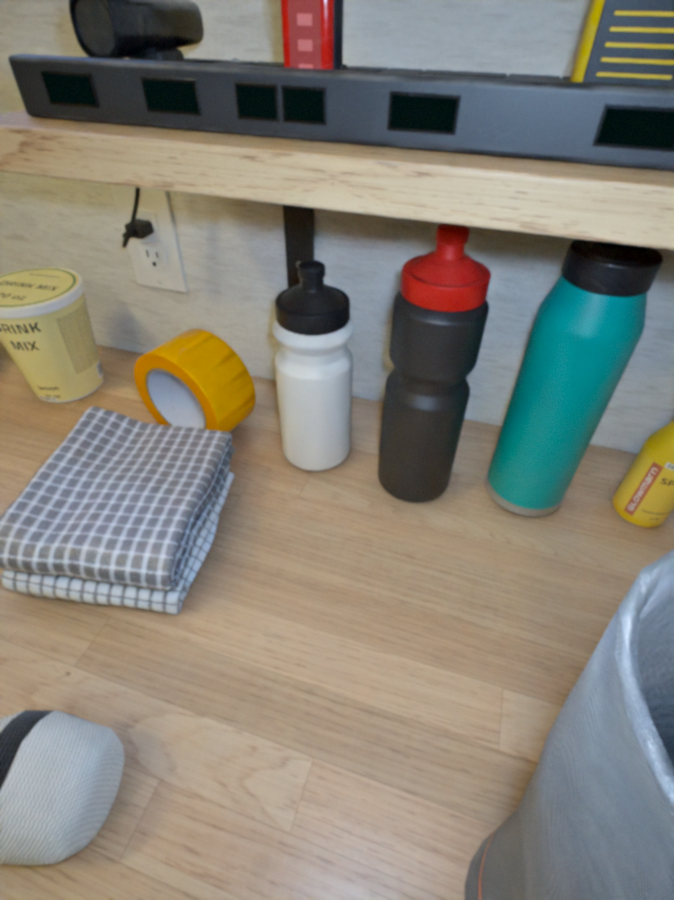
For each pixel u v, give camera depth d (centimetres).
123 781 30.7
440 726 33.3
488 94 22.2
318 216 48.6
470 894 26.3
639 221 21.4
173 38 32.8
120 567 35.3
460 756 32.0
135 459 43.2
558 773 13.3
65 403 59.3
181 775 31.0
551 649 37.4
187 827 29.0
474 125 23.1
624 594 41.1
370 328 54.9
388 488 48.1
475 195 22.7
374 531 45.6
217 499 44.3
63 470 40.9
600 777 10.8
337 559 43.2
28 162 28.8
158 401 52.9
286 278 54.1
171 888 27.0
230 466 51.7
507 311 48.9
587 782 11.4
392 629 38.4
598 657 12.0
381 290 51.6
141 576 35.2
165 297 61.0
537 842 15.6
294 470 51.4
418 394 40.0
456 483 50.3
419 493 46.8
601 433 54.4
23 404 59.1
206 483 41.4
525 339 50.2
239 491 49.1
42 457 52.3
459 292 33.7
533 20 34.9
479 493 49.4
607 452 54.2
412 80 22.8
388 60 38.9
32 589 37.9
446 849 28.5
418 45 37.7
